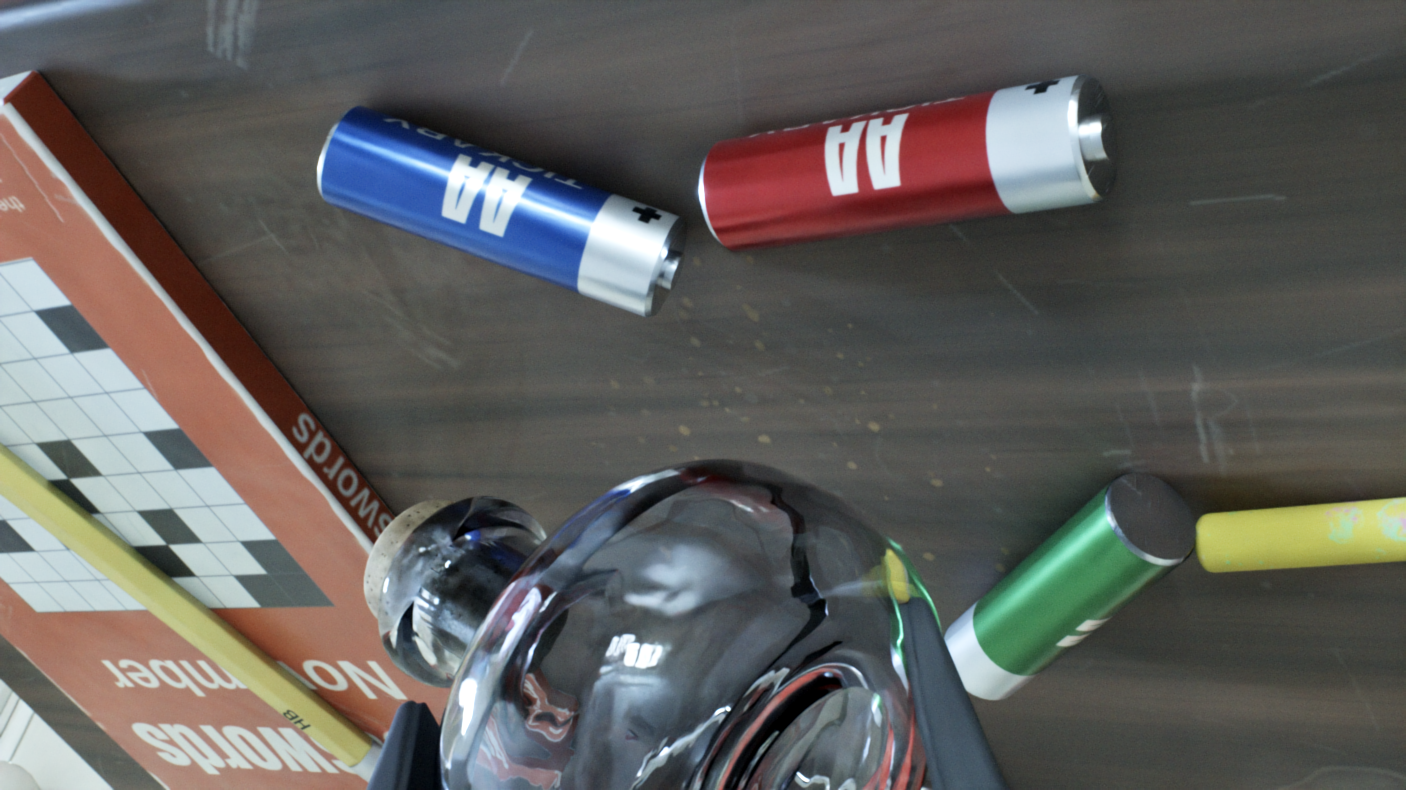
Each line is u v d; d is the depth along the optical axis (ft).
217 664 1.171
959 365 0.754
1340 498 0.734
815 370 0.789
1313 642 0.808
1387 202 0.618
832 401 0.800
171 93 0.802
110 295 0.888
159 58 0.787
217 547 1.049
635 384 0.841
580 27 0.687
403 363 0.895
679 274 0.743
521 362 0.860
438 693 1.091
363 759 1.155
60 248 0.873
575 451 0.900
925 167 0.621
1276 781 0.900
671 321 0.798
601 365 0.840
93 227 0.850
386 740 0.598
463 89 0.735
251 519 1.009
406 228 0.741
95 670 1.249
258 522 1.009
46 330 0.934
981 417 0.773
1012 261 0.699
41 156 0.822
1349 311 0.659
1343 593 0.777
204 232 0.871
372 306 0.868
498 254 0.731
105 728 1.324
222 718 1.234
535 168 0.736
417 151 0.729
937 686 0.549
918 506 0.835
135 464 1.008
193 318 0.887
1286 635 0.811
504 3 0.692
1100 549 0.744
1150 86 0.616
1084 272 0.690
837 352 0.775
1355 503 0.721
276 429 0.931
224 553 1.051
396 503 0.998
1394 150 0.601
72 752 2.486
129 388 0.949
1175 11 0.591
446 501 0.723
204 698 1.219
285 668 1.140
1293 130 0.609
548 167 0.752
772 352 0.790
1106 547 0.741
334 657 1.103
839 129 0.646
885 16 0.633
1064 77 0.613
